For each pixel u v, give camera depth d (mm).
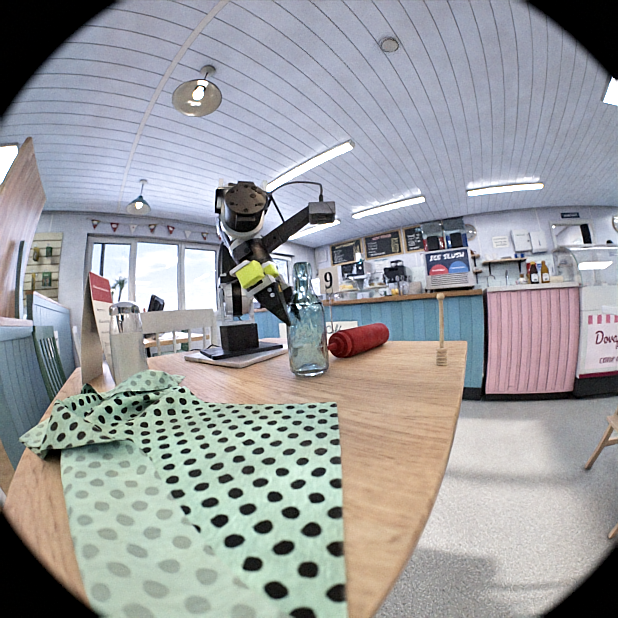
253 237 317
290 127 1378
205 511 73
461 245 1540
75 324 1568
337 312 2267
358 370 335
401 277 3523
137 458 95
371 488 95
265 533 65
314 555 53
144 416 157
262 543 59
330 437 152
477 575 226
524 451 713
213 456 124
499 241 2869
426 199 2747
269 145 1579
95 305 253
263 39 533
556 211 2085
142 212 1703
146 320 624
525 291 1179
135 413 168
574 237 2300
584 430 567
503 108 829
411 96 999
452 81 761
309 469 115
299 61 737
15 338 343
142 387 226
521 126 927
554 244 2219
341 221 3654
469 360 1518
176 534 52
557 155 1032
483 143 1340
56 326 1015
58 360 737
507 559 226
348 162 1946
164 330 675
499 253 2900
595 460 315
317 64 770
